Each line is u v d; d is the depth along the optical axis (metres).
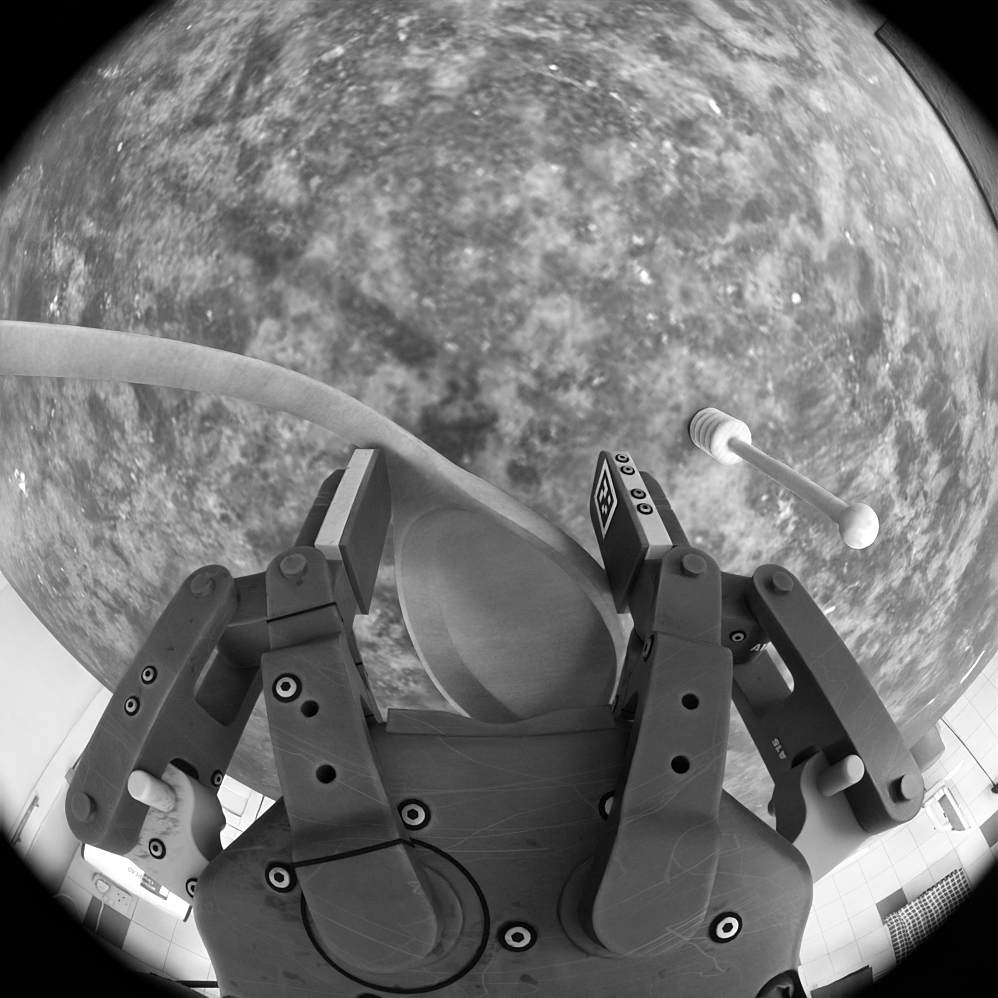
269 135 0.120
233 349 0.163
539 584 0.117
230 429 0.178
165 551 0.207
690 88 0.114
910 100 0.081
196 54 0.083
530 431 0.183
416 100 0.120
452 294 0.159
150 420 0.173
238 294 0.152
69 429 0.170
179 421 0.175
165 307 0.150
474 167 0.136
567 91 0.119
